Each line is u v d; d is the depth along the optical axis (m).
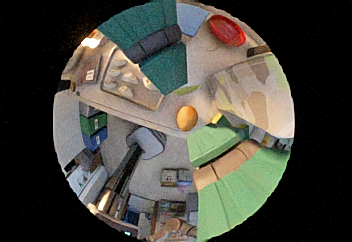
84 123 0.701
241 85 0.097
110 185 0.388
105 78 0.218
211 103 0.254
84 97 0.242
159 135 1.013
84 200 0.455
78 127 0.713
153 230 0.943
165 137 1.139
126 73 0.221
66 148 0.441
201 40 0.183
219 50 0.191
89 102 0.251
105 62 0.201
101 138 1.062
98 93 0.241
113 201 0.303
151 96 0.248
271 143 0.321
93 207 0.104
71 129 0.563
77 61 0.153
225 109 0.196
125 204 1.519
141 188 1.802
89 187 0.820
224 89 0.155
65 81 0.150
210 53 0.199
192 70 0.223
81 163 1.088
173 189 1.741
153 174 1.529
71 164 1.594
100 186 1.253
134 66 0.215
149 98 0.250
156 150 0.997
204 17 0.102
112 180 0.436
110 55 0.177
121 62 0.190
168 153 1.327
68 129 0.501
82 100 0.246
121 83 0.232
